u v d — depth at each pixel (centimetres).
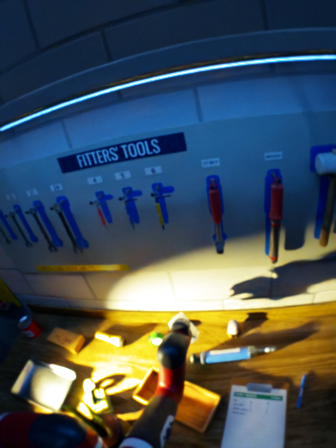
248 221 76.5
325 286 88.4
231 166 67.4
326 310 93.8
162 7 47.5
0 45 56.3
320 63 47.7
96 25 51.7
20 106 37.5
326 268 83.1
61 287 117.4
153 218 82.2
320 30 24.2
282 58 30.4
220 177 69.9
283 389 74.6
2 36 54.7
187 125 63.0
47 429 33.0
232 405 75.0
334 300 92.2
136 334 112.6
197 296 102.9
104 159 72.5
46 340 117.8
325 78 49.6
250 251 83.2
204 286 98.6
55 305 129.4
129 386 90.2
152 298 108.8
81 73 33.3
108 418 69.2
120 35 52.7
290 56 27.8
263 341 94.3
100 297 115.8
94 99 63.6
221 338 101.0
